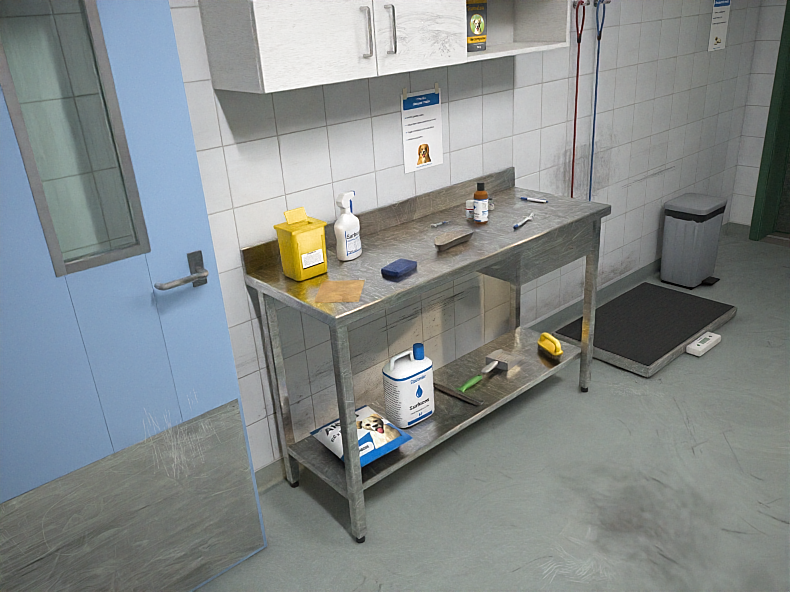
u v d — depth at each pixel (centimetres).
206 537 212.4
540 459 265.6
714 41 395.6
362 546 229.1
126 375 180.2
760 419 280.8
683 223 390.3
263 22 176.0
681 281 403.5
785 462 255.2
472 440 279.7
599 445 271.4
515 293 320.2
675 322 350.1
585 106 329.3
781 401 291.7
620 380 315.1
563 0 258.5
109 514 187.9
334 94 231.5
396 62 208.3
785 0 412.1
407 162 261.6
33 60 169.7
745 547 218.5
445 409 266.2
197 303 188.3
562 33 263.1
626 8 329.9
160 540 201.4
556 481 253.2
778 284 401.8
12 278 155.5
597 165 350.1
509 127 296.3
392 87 247.3
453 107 270.5
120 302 173.7
